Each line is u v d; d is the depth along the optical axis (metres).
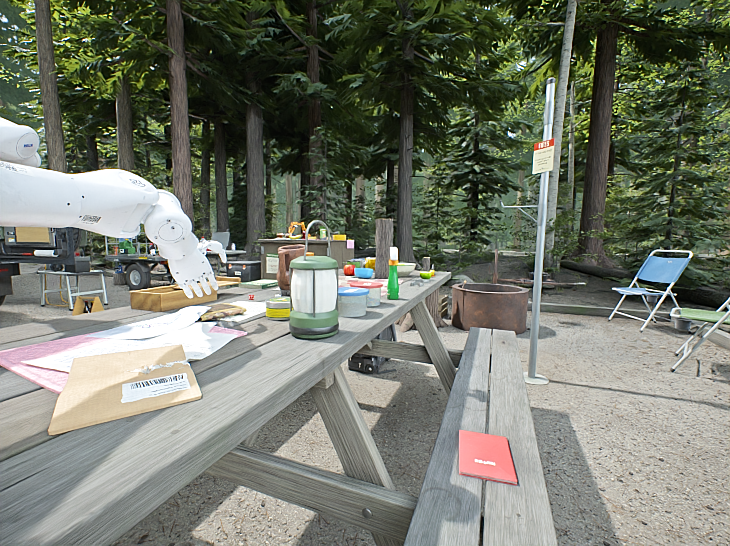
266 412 0.441
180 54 8.728
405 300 1.161
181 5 8.666
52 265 4.415
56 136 9.244
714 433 1.689
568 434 1.663
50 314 4.049
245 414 0.403
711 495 1.271
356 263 2.000
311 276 0.682
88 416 0.377
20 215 0.409
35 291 5.696
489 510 0.642
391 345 1.809
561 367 2.553
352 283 1.086
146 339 0.662
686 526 1.130
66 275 4.213
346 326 0.803
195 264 0.738
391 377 2.325
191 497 1.227
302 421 1.749
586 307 4.380
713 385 2.264
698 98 5.204
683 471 1.403
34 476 0.289
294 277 0.702
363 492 0.735
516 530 0.599
